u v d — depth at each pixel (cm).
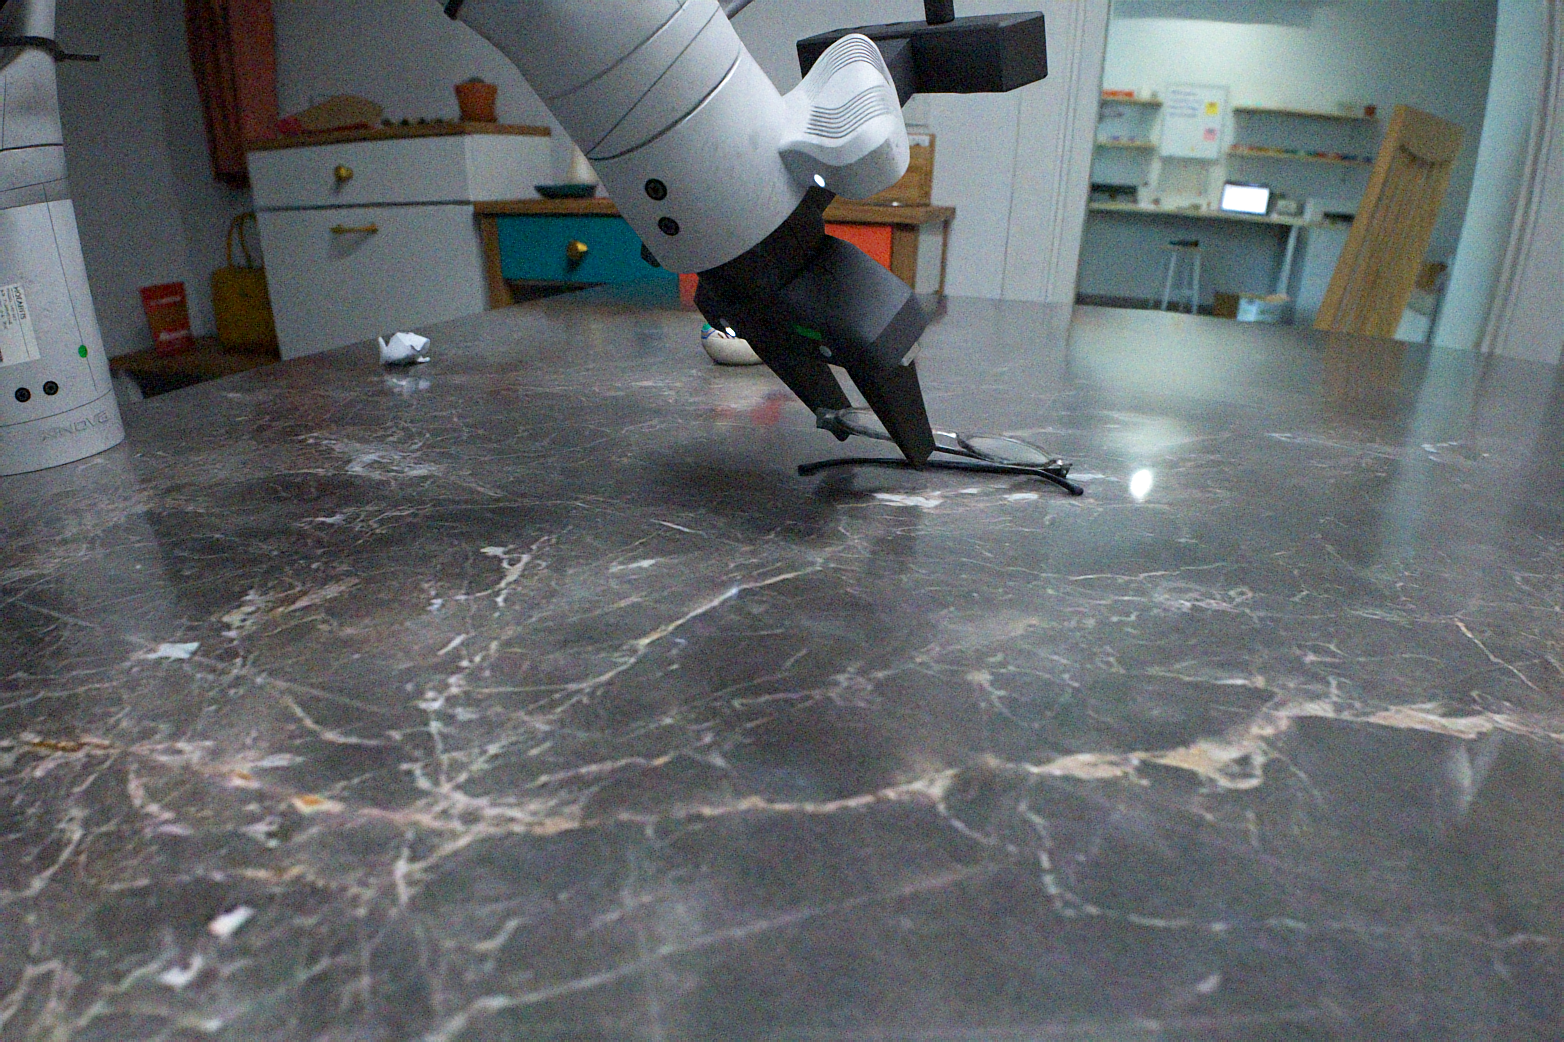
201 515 36.5
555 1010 15.1
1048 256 150.4
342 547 33.5
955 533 36.2
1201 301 637.6
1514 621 29.8
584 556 33.2
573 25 24.5
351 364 66.0
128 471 42.1
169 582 30.4
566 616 28.7
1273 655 27.3
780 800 20.5
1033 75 32.8
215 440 47.1
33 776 20.0
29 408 41.1
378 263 167.2
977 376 65.1
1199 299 637.5
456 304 164.8
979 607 30.0
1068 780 21.4
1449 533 38.0
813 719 23.6
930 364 68.8
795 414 53.5
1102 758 22.3
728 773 21.4
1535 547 36.8
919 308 33.5
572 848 18.9
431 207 157.6
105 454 44.9
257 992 14.9
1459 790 20.9
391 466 42.8
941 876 18.4
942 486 41.6
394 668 25.5
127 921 16.1
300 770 20.9
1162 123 594.6
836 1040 14.7
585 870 18.3
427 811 19.8
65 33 172.6
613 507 38.1
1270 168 582.6
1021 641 27.8
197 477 41.2
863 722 23.5
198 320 231.1
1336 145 560.6
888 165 27.7
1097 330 87.8
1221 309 593.5
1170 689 25.4
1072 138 145.4
